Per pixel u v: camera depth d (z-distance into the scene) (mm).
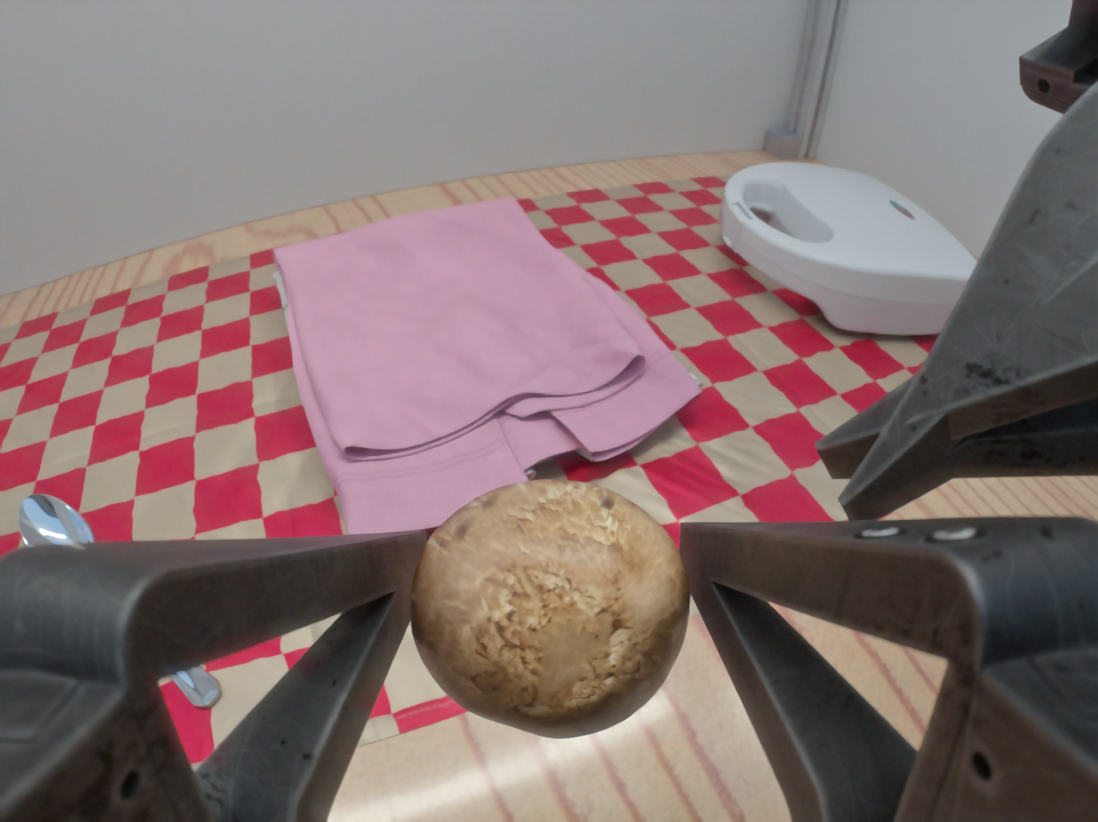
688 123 723
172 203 525
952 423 66
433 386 337
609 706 87
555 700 84
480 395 326
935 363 67
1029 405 57
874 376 410
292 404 371
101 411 359
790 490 328
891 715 226
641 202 619
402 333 376
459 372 337
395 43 521
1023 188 59
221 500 310
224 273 498
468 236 458
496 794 207
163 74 439
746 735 225
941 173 603
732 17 634
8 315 457
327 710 71
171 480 318
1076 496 321
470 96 593
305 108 527
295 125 535
